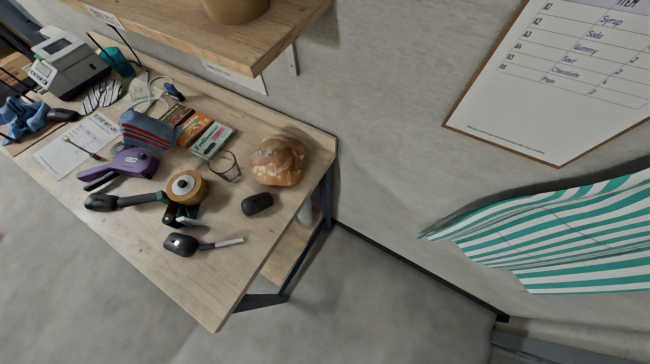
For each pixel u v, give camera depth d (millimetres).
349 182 933
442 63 379
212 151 769
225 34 324
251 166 681
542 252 577
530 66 310
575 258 554
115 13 369
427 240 984
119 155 753
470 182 566
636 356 674
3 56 2137
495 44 312
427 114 474
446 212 731
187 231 662
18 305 1434
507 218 585
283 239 1284
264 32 322
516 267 742
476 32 322
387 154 652
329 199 1094
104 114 908
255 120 852
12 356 1307
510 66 322
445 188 637
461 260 964
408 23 358
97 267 1520
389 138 594
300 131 765
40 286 1481
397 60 415
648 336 670
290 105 713
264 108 781
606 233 433
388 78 455
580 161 388
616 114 303
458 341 1235
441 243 934
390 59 421
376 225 1172
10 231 1675
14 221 1712
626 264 492
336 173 930
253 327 1314
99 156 801
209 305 568
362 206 1066
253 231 651
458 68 372
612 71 273
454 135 480
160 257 630
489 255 726
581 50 272
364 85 500
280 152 656
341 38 439
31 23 1306
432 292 1351
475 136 442
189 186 667
